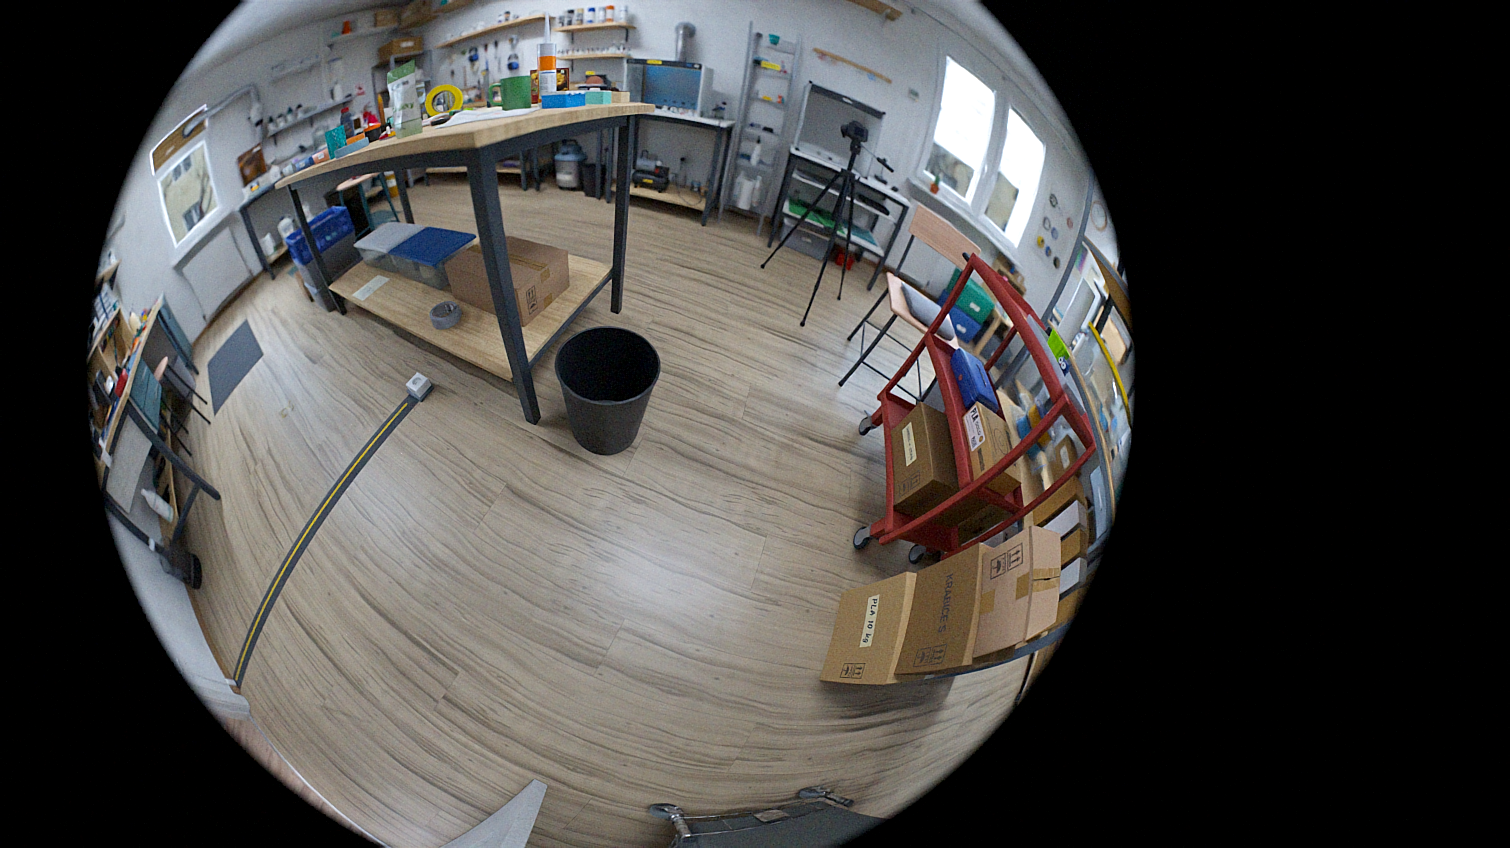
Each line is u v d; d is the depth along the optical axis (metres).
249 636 0.334
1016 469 0.334
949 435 0.616
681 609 0.724
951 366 0.665
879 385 1.269
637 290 1.621
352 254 1.513
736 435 1.093
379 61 1.854
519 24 1.746
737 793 0.281
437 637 0.617
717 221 2.278
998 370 1.445
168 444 0.521
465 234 1.262
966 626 0.201
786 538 0.844
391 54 1.784
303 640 0.460
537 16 1.569
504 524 0.867
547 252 1.117
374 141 0.629
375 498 0.863
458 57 2.162
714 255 1.924
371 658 0.515
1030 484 0.348
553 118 0.503
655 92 1.916
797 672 0.555
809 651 0.594
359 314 1.481
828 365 1.339
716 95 1.853
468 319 1.112
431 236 1.270
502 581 0.756
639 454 1.040
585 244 1.932
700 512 0.913
